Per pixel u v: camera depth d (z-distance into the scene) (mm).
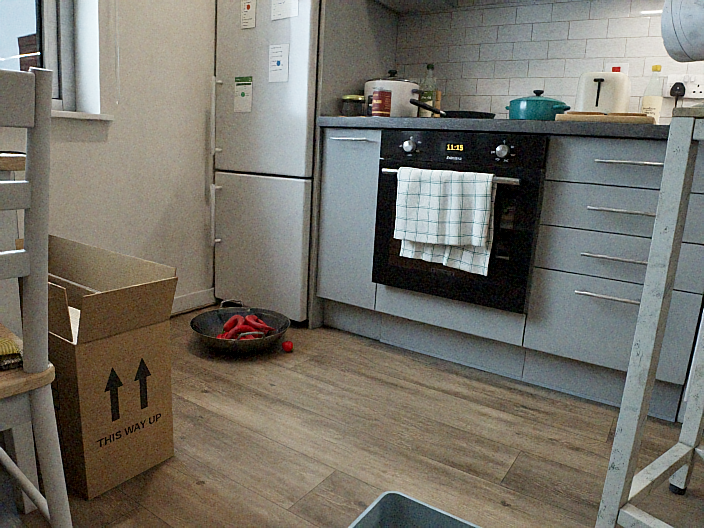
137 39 1980
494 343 1890
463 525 794
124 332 1113
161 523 1048
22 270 647
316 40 2011
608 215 1553
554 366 1777
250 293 2372
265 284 2310
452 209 1712
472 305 1848
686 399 1489
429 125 1795
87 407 1064
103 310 1033
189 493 1149
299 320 2231
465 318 1870
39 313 678
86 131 1875
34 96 588
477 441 1435
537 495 1206
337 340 2155
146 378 1181
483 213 1654
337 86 2133
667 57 1863
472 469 1302
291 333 2207
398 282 1954
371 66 2320
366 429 1471
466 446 1407
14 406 691
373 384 1763
